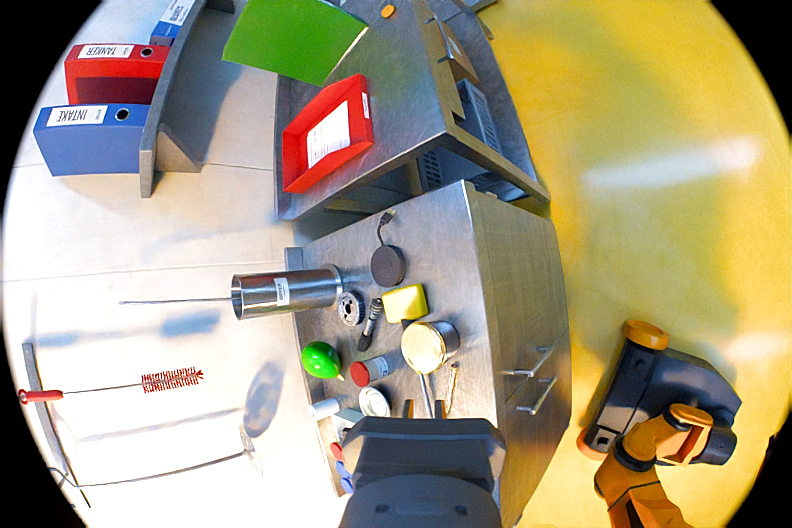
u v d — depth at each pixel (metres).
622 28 0.731
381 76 0.519
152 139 0.357
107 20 0.268
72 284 0.341
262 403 0.691
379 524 0.087
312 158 0.688
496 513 0.104
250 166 0.761
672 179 0.765
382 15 0.492
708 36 0.410
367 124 0.534
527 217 0.728
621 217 0.942
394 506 0.097
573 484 1.050
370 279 0.599
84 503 0.180
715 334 0.657
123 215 0.465
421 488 0.107
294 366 0.790
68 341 0.312
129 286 0.470
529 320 0.623
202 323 0.610
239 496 0.552
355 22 0.515
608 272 0.997
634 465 0.430
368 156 0.554
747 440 0.423
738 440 0.467
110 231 0.435
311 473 0.742
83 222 0.371
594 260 1.036
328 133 0.638
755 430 0.401
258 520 0.562
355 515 0.099
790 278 0.355
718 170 0.602
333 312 0.699
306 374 0.739
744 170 0.502
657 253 0.846
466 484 0.113
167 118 0.548
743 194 0.527
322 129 0.656
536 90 1.110
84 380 0.327
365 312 0.615
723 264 0.633
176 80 0.552
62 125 0.192
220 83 0.673
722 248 0.633
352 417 0.632
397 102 0.494
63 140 0.220
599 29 0.813
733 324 0.593
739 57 0.320
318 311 0.747
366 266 0.605
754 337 0.504
